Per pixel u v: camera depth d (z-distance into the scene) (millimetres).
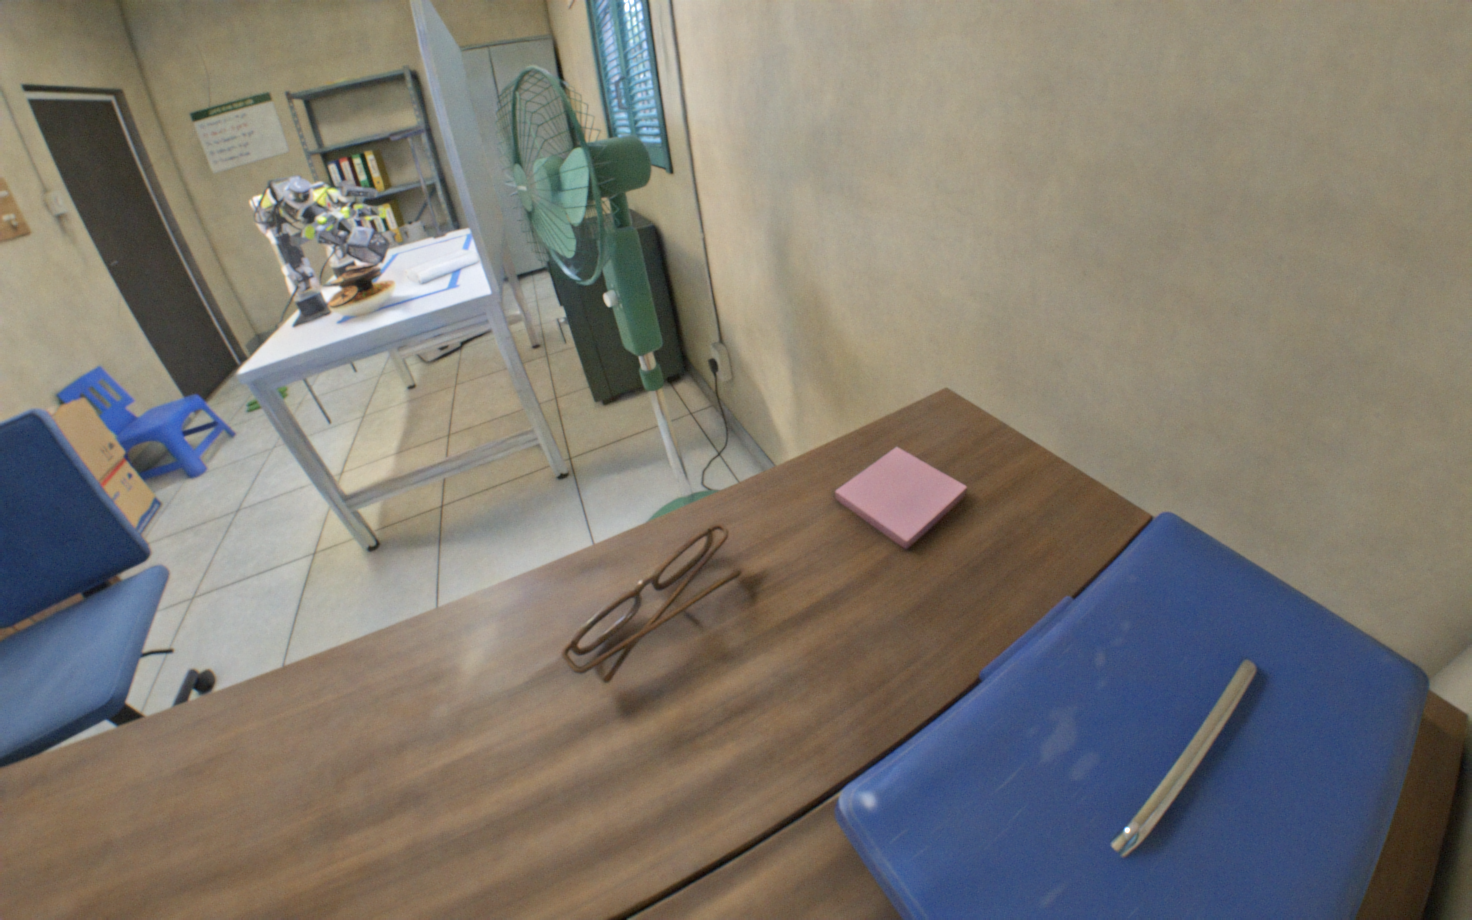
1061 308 500
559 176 788
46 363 1127
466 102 1658
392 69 2836
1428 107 201
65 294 1268
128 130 1781
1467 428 223
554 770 217
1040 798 147
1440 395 235
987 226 550
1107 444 499
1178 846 124
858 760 228
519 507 1519
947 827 142
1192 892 110
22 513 483
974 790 153
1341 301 279
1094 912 112
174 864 125
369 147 2950
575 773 217
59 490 537
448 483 1615
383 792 190
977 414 494
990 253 559
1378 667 159
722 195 1208
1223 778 140
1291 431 332
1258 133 293
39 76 1118
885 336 799
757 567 346
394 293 1376
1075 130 419
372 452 1770
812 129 781
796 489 416
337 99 2693
